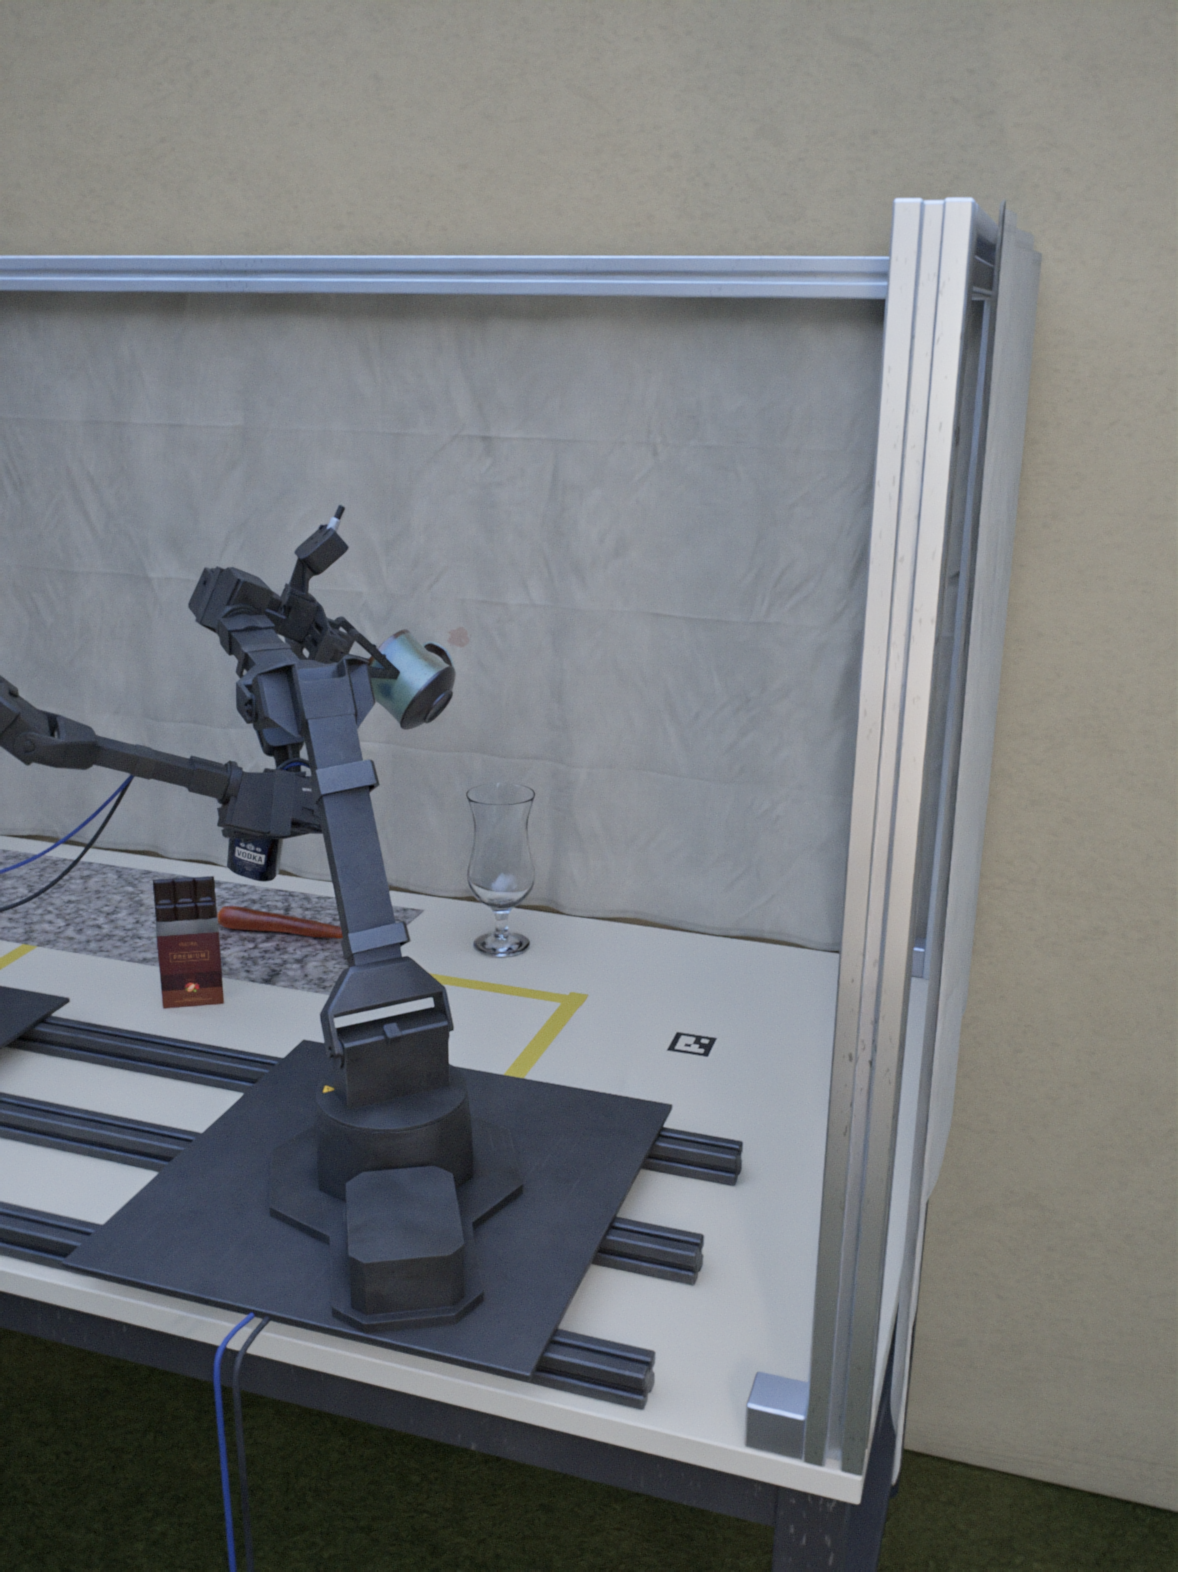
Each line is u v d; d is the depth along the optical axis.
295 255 1.742
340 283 1.653
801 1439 0.967
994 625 1.117
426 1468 1.935
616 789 1.790
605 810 1.798
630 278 1.560
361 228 1.707
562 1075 1.460
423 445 1.730
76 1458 1.943
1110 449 1.527
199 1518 1.849
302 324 1.732
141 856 2.024
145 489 1.862
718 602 1.673
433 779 1.856
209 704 1.928
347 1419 2.019
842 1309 0.935
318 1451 1.961
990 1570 1.787
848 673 1.648
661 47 1.547
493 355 1.674
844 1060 0.873
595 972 1.688
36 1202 1.242
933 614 0.780
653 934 1.793
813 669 1.664
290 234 1.736
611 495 1.682
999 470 1.039
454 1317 1.042
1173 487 1.519
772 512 1.629
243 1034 1.534
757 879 1.767
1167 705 1.585
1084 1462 1.892
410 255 1.698
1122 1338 1.823
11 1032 1.454
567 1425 1.023
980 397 1.478
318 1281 1.089
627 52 1.559
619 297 1.614
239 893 1.898
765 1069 1.477
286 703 1.215
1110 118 1.438
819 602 1.639
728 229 1.581
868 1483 1.619
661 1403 1.023
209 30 1.694
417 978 1.188
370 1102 1.173
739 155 1.555
